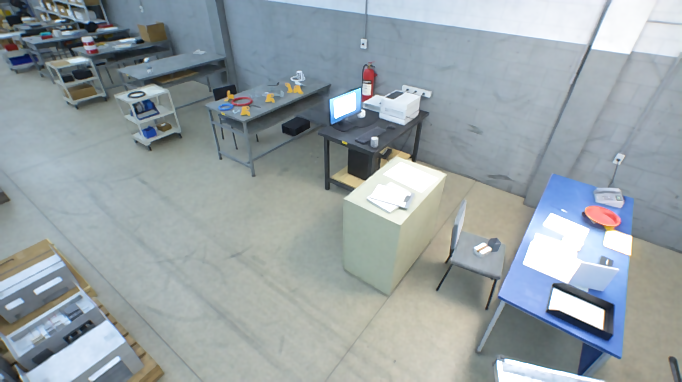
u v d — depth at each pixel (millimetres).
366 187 2965
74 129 5741
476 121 4262
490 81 3934
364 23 4542
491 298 3117
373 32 4526
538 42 3474
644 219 3663
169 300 3054
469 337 2806
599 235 2745
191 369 2567
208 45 6840
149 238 3681
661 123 3197
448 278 3297
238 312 2965
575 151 3616
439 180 3068
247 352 2678
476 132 4331
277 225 3876
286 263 3422
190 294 3108
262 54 6018
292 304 3037
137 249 3548
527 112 3854
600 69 3160
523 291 2292
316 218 3983
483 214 4083
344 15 4665
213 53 6562
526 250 2599
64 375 2166
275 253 3529
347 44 4859
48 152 5118
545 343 2772
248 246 3605
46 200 4187
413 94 4217
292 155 5144
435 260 3481
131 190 4376
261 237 3716
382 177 3094
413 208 2739
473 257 2896
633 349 2741
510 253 3574
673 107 3093
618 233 2761
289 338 2777
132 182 4520
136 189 4395
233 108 4437
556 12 3271
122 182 4517
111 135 5585
